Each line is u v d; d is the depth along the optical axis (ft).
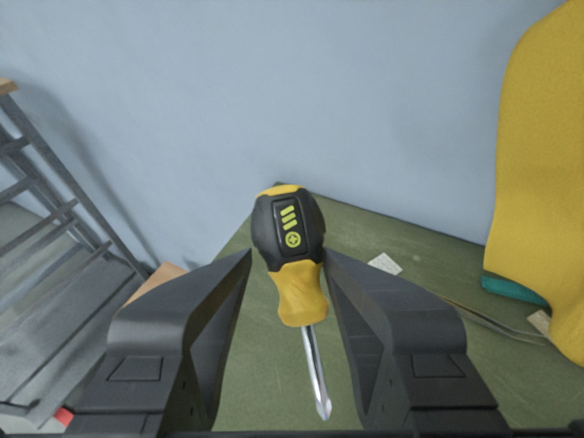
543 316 0.998
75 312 3.638
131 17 1.284
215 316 0.368
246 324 1.027
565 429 0.190
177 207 2.432
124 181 2.564
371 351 0.331
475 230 1.228
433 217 1.282
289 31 1.011
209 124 1.534
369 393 0.309
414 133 1.058
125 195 2.783
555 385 0.880
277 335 0.998
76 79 1.812
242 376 0.910
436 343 0.224
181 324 0.226
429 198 1.223
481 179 1.062
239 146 1.546
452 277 1.146
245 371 0.920
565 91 0.630
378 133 1.124
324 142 1.272
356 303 0.305
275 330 1.010
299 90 1.152
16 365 3.213
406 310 0.236
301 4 0.935
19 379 3.114
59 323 3.542
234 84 1.278
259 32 1.063
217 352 0.330
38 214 5.488
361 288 0.287
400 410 0.209
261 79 1.197
